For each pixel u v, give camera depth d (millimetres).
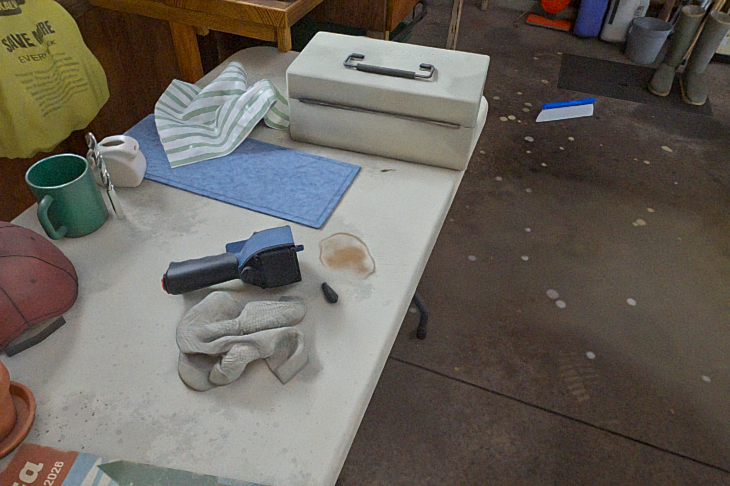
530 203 2039
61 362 620
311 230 800
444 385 1452
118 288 705
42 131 1066
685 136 2434
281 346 633
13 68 991
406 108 866
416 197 866
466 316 1628
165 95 1004
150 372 615
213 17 1094
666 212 2029
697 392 1464
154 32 1581
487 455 1314
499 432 1359
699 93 2614
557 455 1320
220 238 780
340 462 560
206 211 823
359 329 670
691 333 1612
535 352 1541
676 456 1329
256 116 923
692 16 2524
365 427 1356
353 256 762
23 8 1000
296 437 565
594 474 1289
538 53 3029
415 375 1471
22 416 565
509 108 2562
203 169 893
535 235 1907
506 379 1473
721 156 2324
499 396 1434
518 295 1697
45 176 758
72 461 531
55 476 520
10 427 547
